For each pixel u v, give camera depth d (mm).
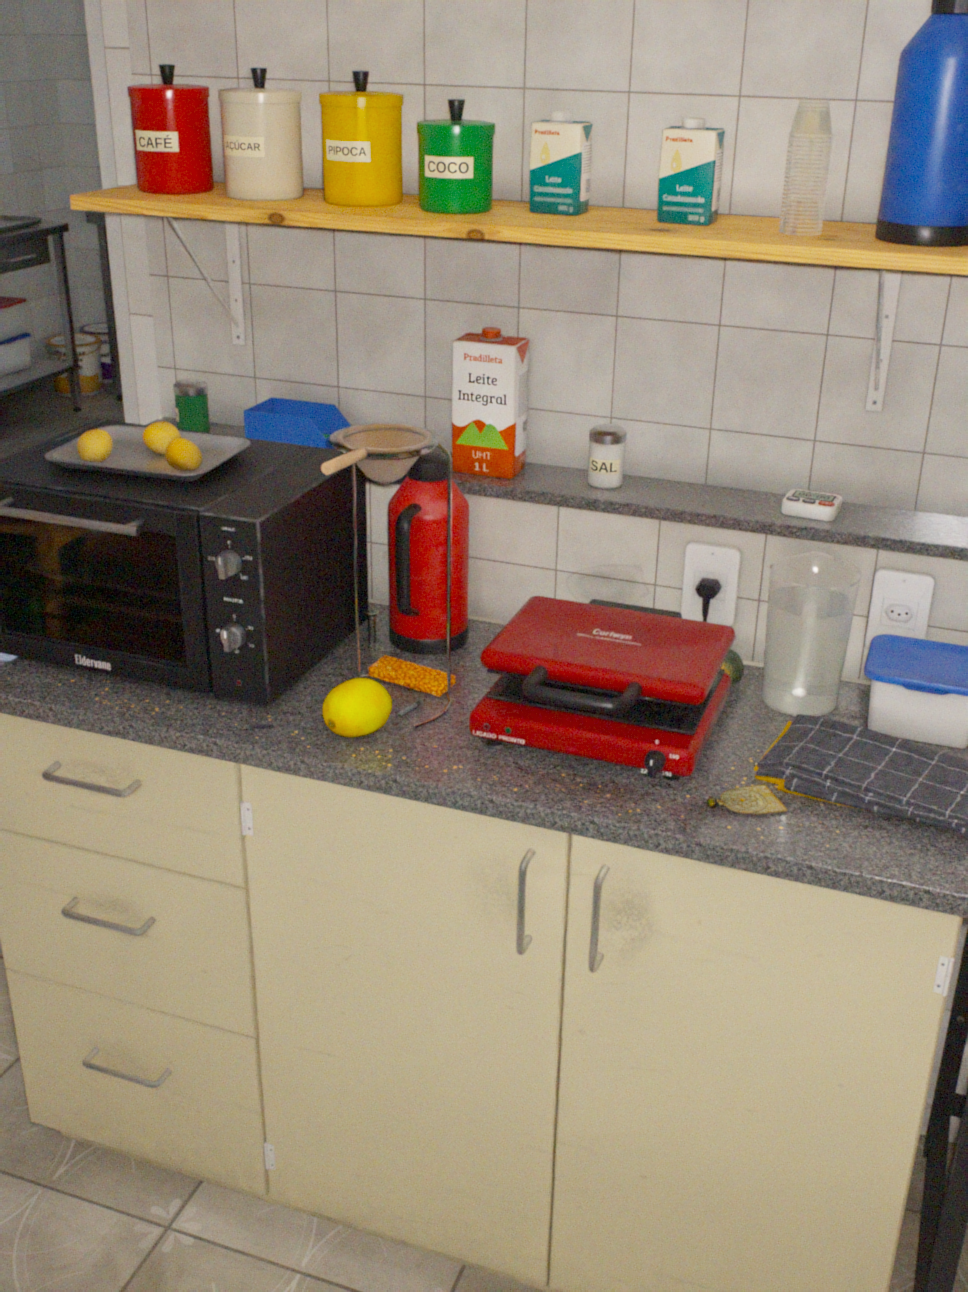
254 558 1692
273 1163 2045
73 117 6764
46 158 6742
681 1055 1695
